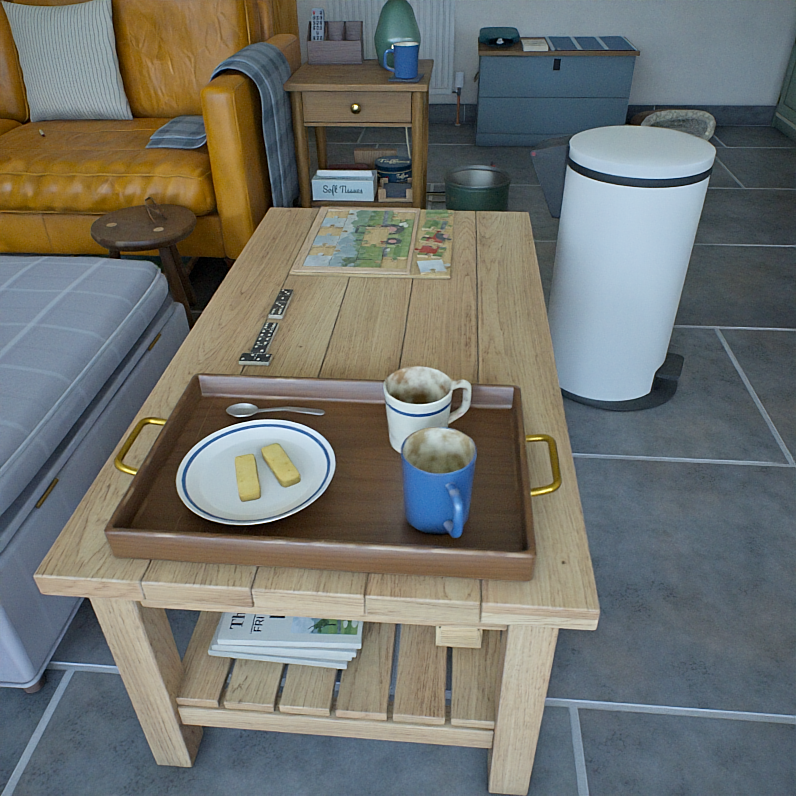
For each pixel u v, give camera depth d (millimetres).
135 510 812
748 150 3446
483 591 731
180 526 803
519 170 3249
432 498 748
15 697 1130
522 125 3502
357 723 942
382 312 1224
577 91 3390
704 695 1116
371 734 955
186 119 2352
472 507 821
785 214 2761
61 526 1093
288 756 1046
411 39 2342
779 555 1348
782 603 1257
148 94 2491
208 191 2064
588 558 765
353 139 3705
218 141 1968
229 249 2151
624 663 1164
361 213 1581
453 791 1002
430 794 999
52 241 2209
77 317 1259
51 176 2050
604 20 3596
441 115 3920
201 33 2367
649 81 3741
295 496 828
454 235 1496
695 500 1473
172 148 2167
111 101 2399
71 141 2266
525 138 3531
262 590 737
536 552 720
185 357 1113
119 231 1855
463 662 994
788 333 2020
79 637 1220
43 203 2072
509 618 727
